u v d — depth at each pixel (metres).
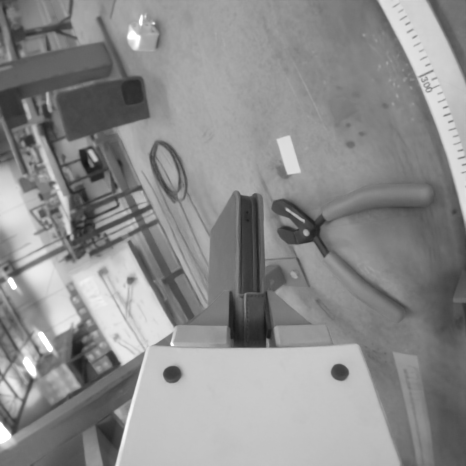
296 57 0.213
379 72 0.169
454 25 0.117
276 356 0.090
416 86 0.155
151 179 0.586
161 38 0.335
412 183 0.191
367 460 0.058
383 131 0.190
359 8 0.154
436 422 0.261
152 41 0.332
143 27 0.321
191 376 0.084
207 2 0.248
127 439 0.065
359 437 0.064
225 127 0.329
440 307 0.212
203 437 0.067
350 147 0.219
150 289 1.754
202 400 0.076
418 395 0.269
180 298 2.701
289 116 0.251
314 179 0.265
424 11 0.118
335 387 0.079
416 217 0.200
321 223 0.268
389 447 0.060
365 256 0.258
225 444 0.065
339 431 0.066
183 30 0.296
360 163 0.219
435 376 0.242
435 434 0.268
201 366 0.087
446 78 0.130
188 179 0.459
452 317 0.205
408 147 0.181
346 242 0.269
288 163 0.281
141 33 0.316
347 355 0.089
